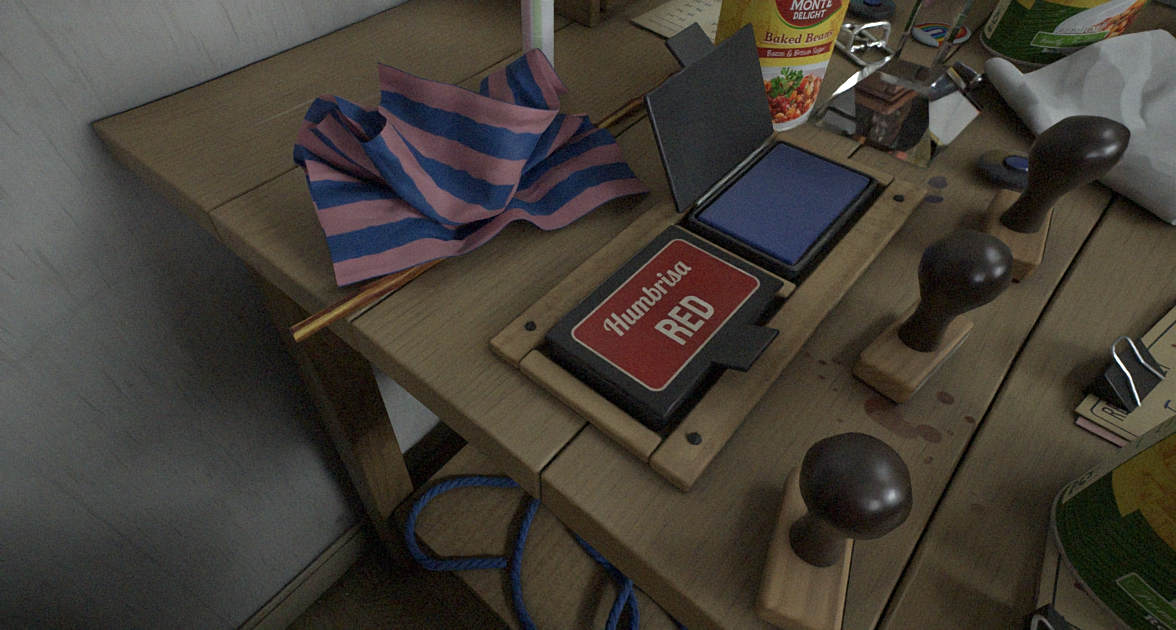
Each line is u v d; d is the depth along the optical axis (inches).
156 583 28.10
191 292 22.34
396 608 37.74
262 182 16.09
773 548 9.53
